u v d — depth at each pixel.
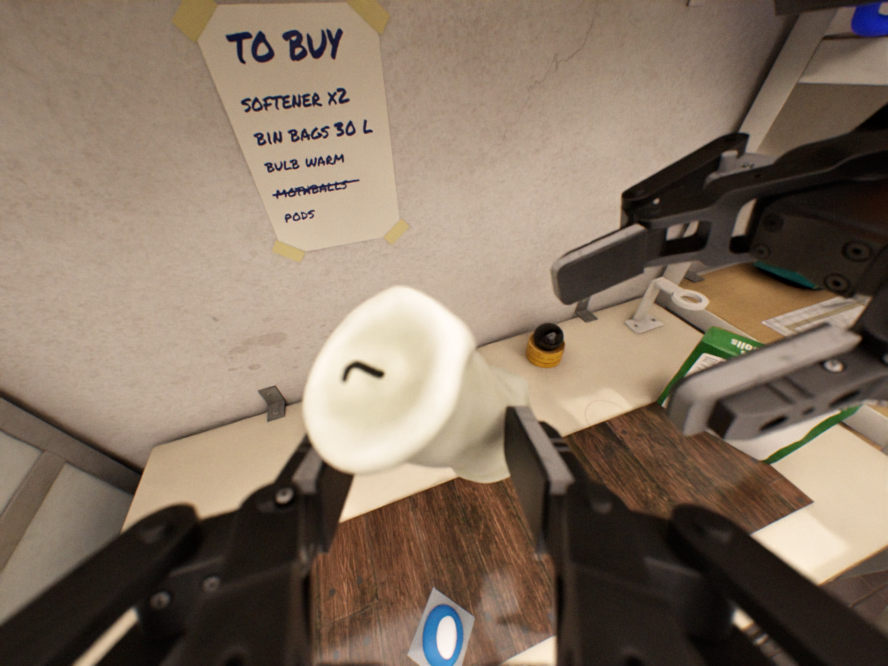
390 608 0.317
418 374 0.072
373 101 0.305
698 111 0.431
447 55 0.302
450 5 0.280
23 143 0.251
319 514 0.073
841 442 0.406
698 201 0.118
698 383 0.076
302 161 0.317
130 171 0.282
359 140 0.322
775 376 0.074
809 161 0.103
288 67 0.270
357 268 0.416
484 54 0.311
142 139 0.271
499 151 0.377
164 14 0.233
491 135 0.362
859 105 0.522
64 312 0.338
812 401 0.069
